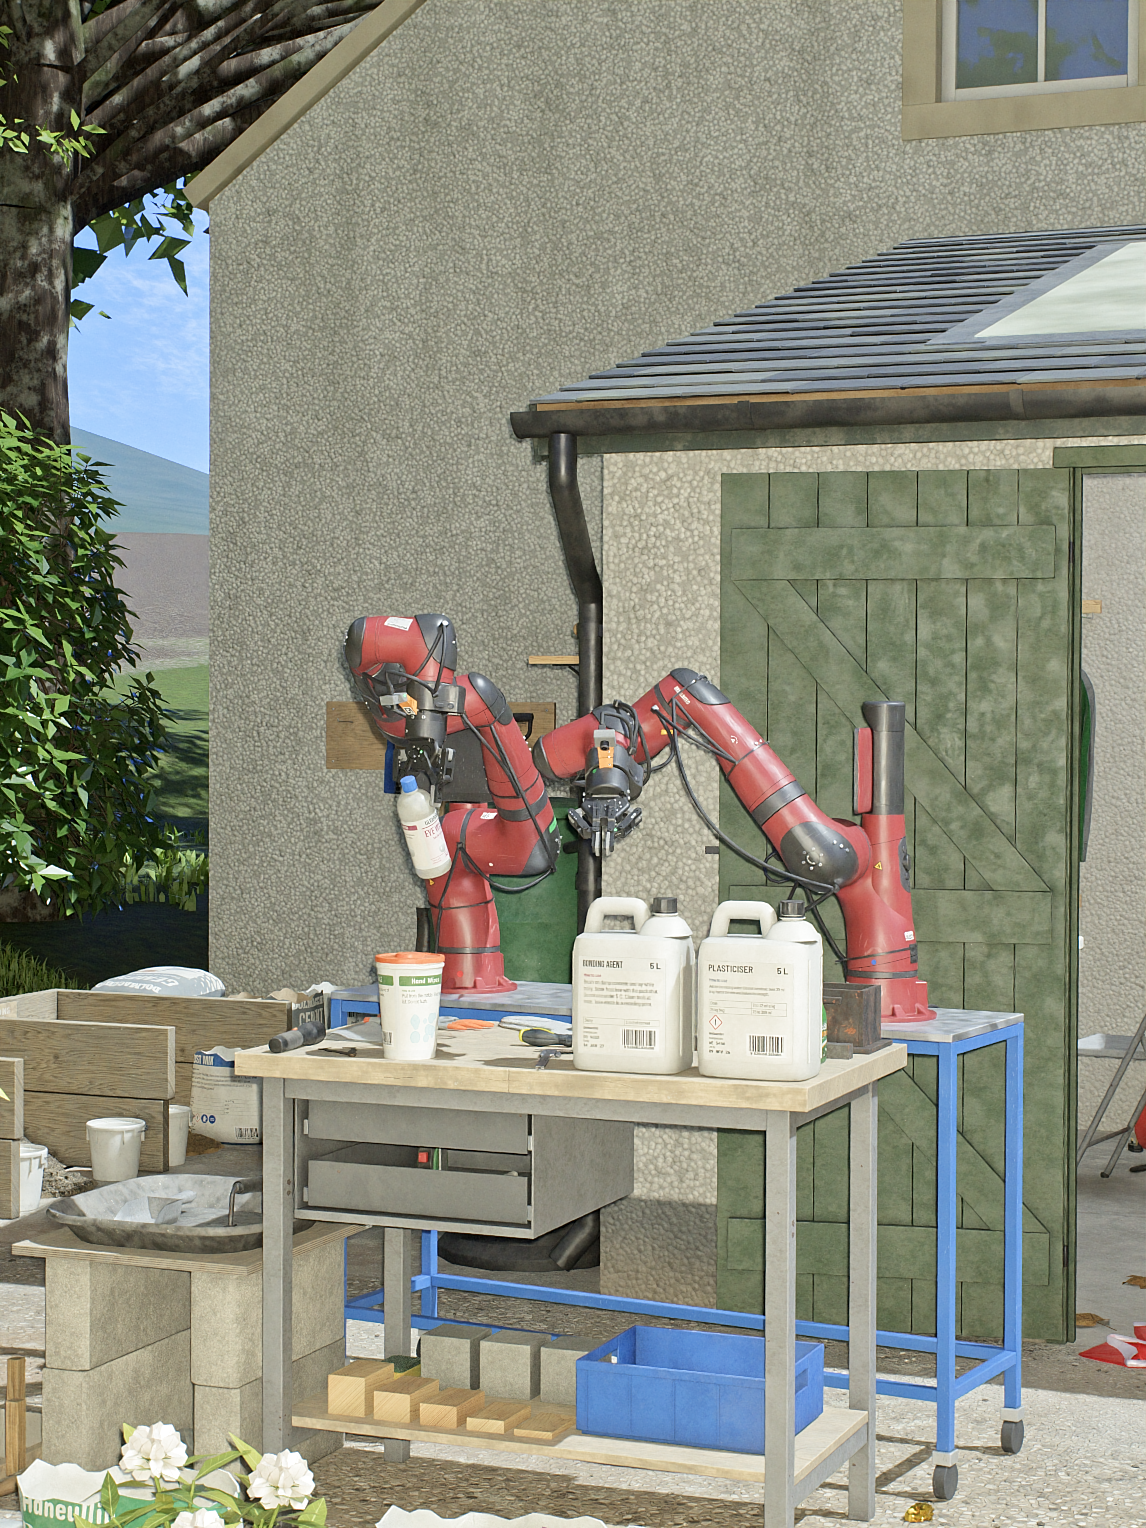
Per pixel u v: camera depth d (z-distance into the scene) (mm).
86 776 10477
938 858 6153
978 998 6141
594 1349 4716
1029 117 9225
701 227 9702
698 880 6464
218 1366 4893
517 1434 4635
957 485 6125
